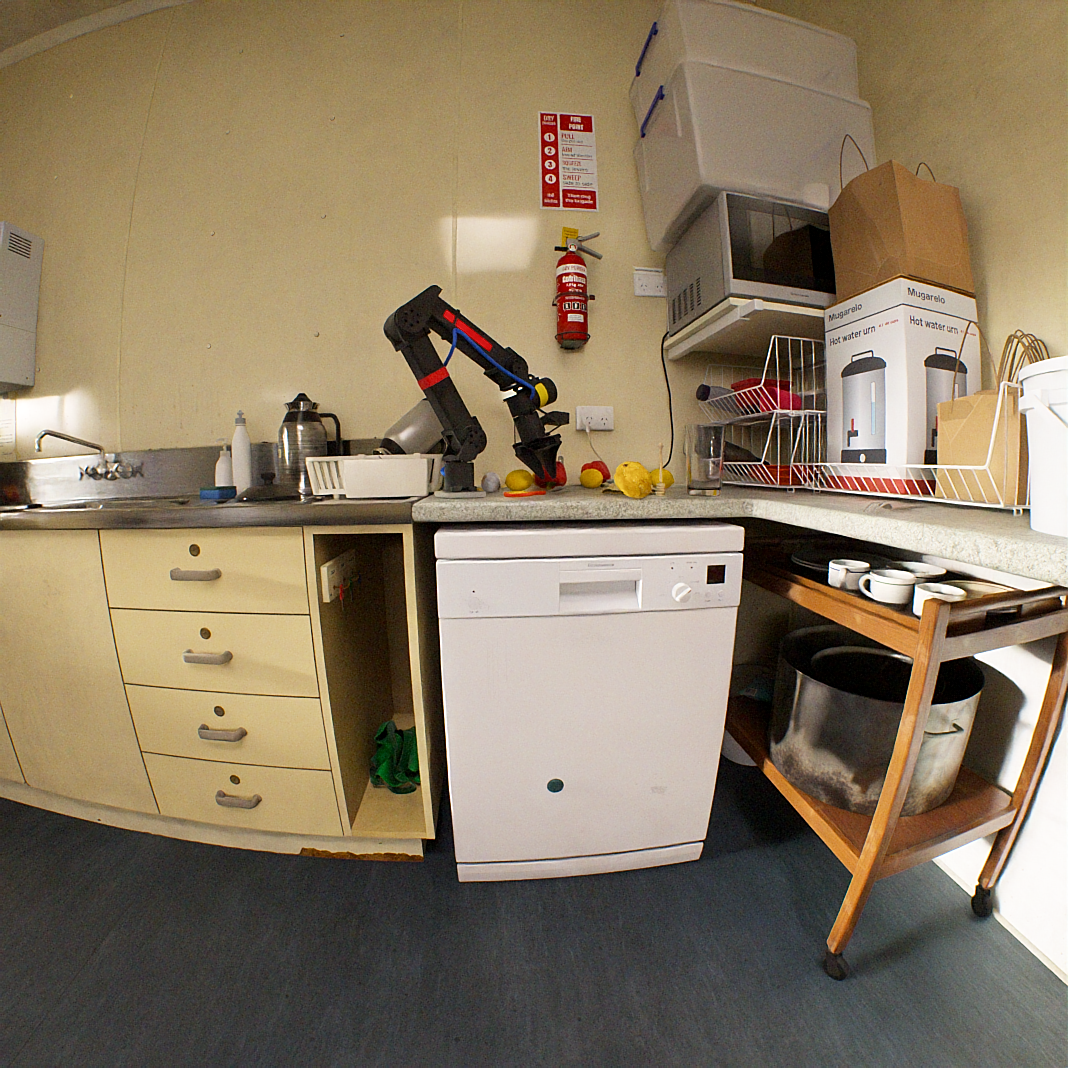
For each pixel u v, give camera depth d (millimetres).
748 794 1194
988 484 591
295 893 859
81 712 854
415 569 879
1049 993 403
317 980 653
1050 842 542
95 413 1310
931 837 606
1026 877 569
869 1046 452
